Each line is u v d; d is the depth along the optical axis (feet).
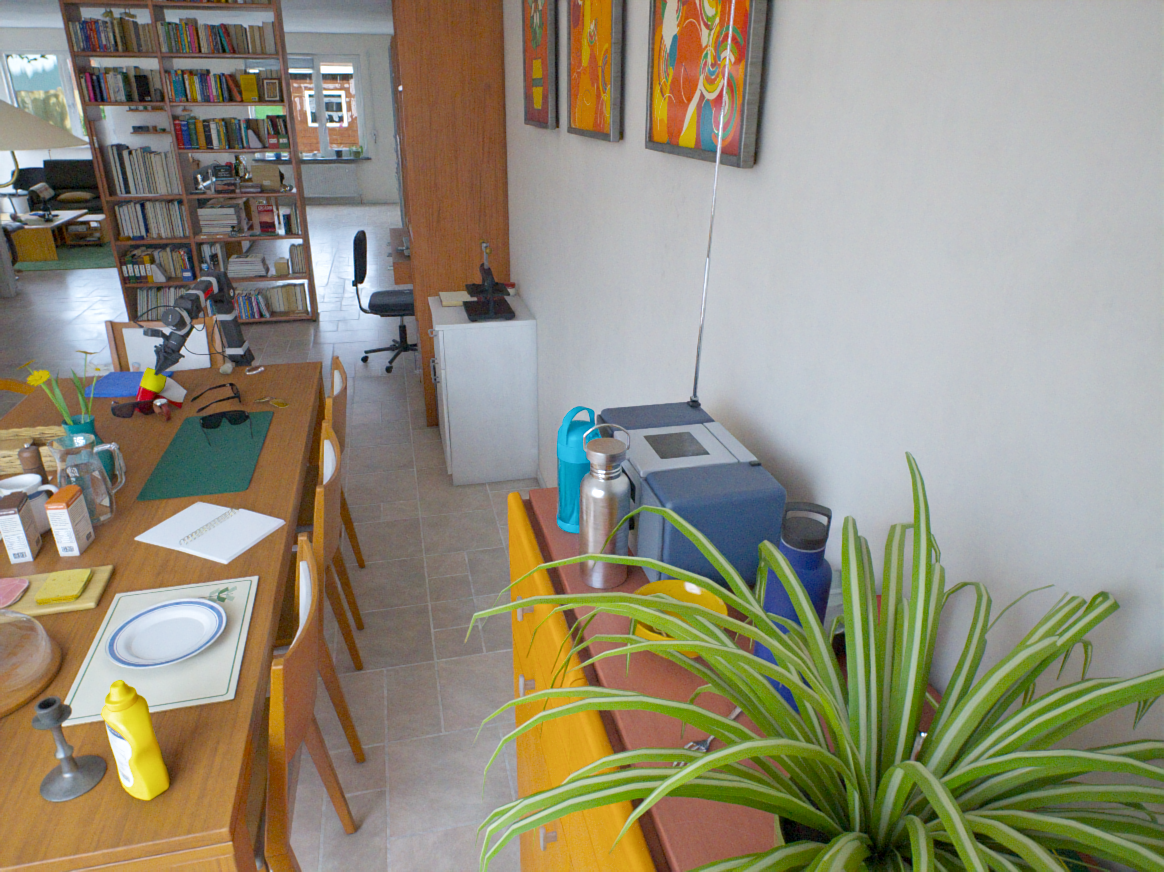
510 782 6.977
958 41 2.751
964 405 2.890
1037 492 2.585
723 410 5.086
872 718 2.050
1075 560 2.456
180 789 3.846
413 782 6.958
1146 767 1.567
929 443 3.104
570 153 8.573
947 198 2.880
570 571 3.876
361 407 15.273
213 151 18.761
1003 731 1.903
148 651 4.741
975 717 1.976
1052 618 2.117
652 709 1.848
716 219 4.929
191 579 5.518
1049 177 2.425
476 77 12.330
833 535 3.881
